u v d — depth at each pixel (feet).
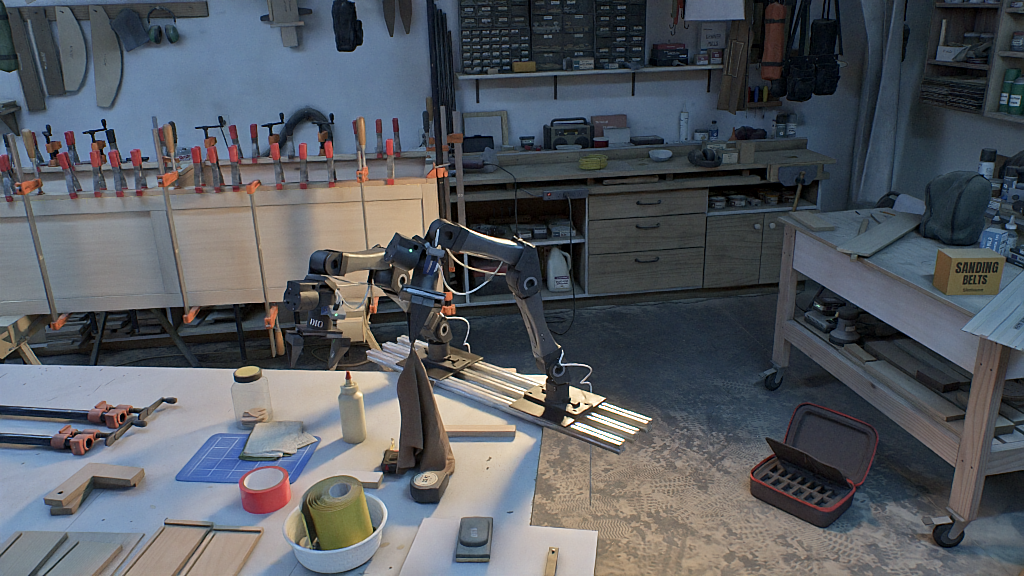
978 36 13.638
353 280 10.304
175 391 7.726
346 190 9.878
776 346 12.394
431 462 6.175
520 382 7.536
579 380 13.059
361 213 10.012
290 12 14.869
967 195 9.936
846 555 8.850
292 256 10.133
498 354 14.100
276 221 9.963
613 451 6.459
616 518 9.589
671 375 13.139
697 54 15.938
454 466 6.274
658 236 15.471
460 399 7.411
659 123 16.867
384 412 7.216
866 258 9.906
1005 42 12.138
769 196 15.889
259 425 6.894
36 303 10.064
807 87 14.518
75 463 6.547
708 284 15.978
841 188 17.985
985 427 8.249
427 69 15.811
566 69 15.362
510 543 5.337
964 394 9.265
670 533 9.295
